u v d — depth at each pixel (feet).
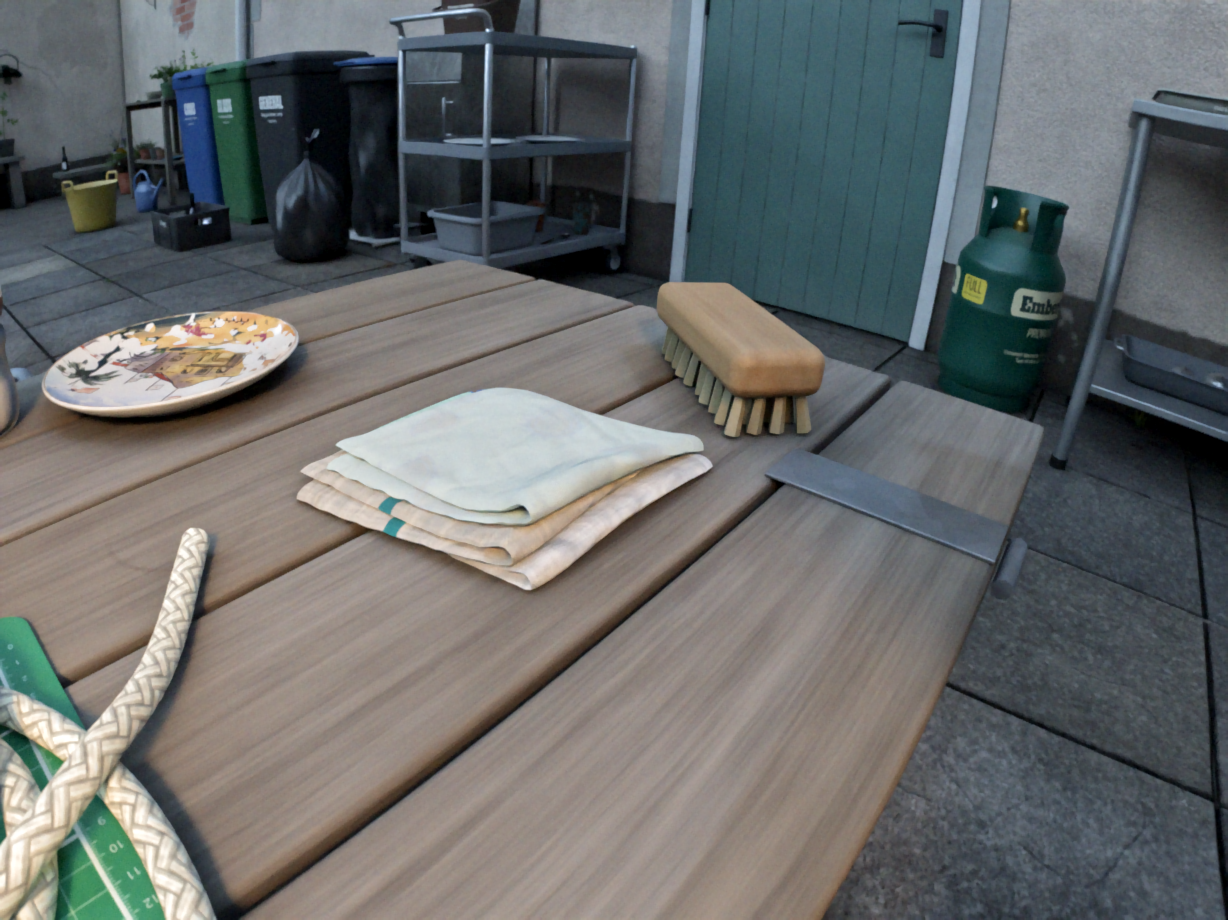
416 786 0.609
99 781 0.467
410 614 0.777
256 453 1.073
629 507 0.945
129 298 7.918
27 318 7.280
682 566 0.916
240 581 0.803
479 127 8.828
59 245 11.135
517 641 0.752
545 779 0.598
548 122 9.211
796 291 8.144
